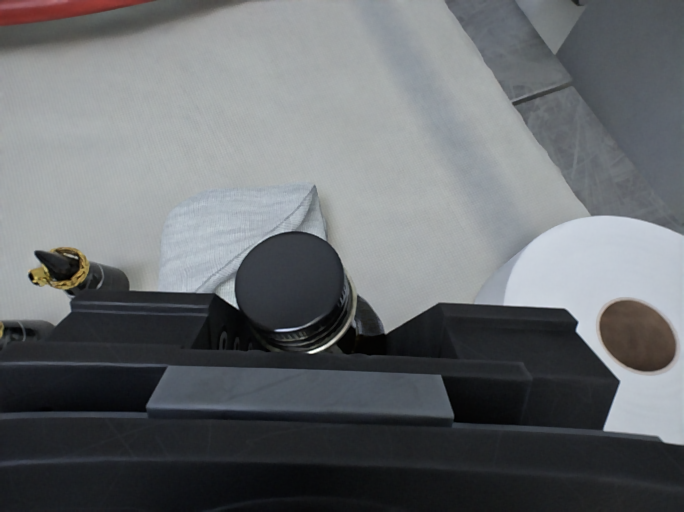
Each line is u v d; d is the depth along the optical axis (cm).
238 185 34.3
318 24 40.9
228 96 37.4
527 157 36.2
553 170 35.8
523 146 36.7
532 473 5.2
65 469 5.1
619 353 28.8
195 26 40.1
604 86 105.5
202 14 40.8
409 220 33.7
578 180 35.8
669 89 92.9
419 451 5.3
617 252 26.3
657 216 34.8
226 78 38.1
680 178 96.8
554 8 43.0
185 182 34.3
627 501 5.3
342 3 41.9
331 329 11.2
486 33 41.4
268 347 11.7
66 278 25.9
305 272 10.8
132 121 36.1
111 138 35.5
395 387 6.3
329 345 11.5
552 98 38.8
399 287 31.7
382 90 38.3
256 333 11.9
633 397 23.4
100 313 8.3
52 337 7.6
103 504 5.3
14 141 35.0
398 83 38.7
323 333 10.9
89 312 8.3
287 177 34.7
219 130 36.2
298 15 41.1
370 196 34.3
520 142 36.8
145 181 34.2
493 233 33.5
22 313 30.2
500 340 8.1
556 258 26.0
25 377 6.6
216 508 5.4
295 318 10.3
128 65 38.2
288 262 11.0
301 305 10.5
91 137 35.4
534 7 41.9
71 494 5.2
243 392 6.1
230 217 28.4
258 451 5.2
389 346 15.5
